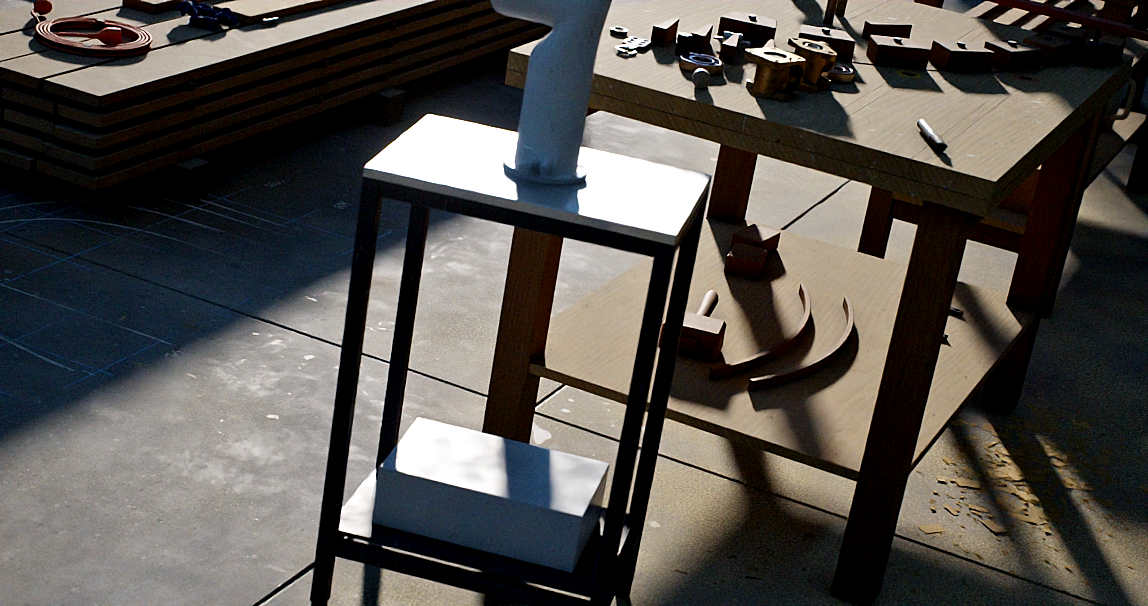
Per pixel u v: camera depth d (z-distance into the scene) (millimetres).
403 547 3061
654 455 3221
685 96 3253
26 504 3306
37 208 4577
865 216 5050
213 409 3745
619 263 4829
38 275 4213
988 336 4051
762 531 3623
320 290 4376
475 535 3076
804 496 3785
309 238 4665
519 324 3548
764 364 3728
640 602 3315
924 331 3225
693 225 3075
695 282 4084
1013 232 4907
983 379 3850
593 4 2815
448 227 4882
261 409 3776
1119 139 5808
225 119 4881
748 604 3364
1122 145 5757
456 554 3063
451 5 5891
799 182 5684
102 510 3326
